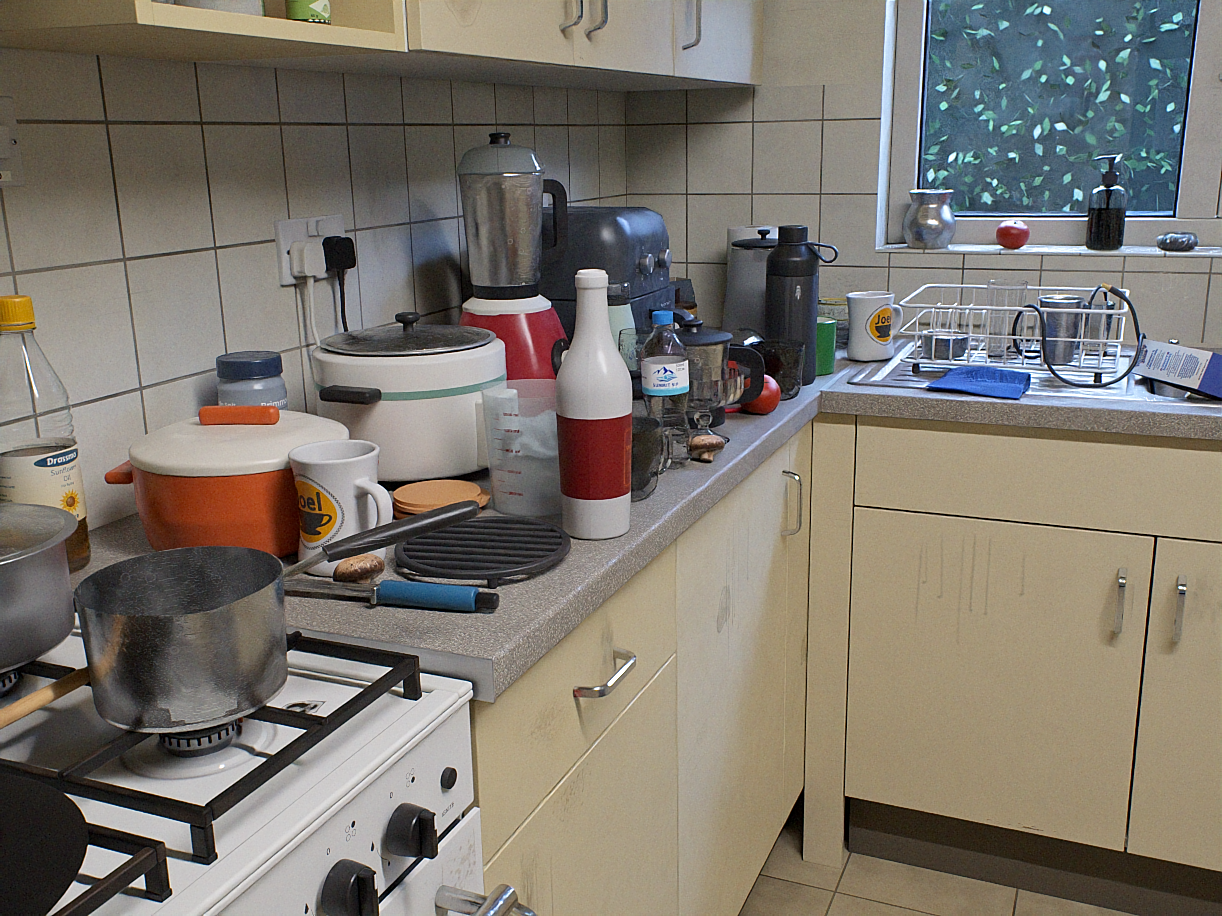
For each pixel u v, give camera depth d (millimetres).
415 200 1919
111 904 731
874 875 2228
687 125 2625
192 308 1484
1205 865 1981
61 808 739
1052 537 1946
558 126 2365
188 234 1468
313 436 1264
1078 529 1930
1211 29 2307
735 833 1824
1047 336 2074
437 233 1988
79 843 701
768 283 2027
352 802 859
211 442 1223
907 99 2548
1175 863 2060
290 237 1630
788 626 2026
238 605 844
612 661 1300
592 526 1280
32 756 909
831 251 2569
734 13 2292
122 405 1394
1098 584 1936
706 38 2161
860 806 2267
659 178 2679
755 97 2553
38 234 1270
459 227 2051
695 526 1523
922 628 2069
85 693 1011
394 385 1431
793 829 2377
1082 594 1949
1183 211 2399
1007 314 2051
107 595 918
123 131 1363
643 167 2688
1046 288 2291
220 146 1506
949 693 2079
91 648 848
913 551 2042
